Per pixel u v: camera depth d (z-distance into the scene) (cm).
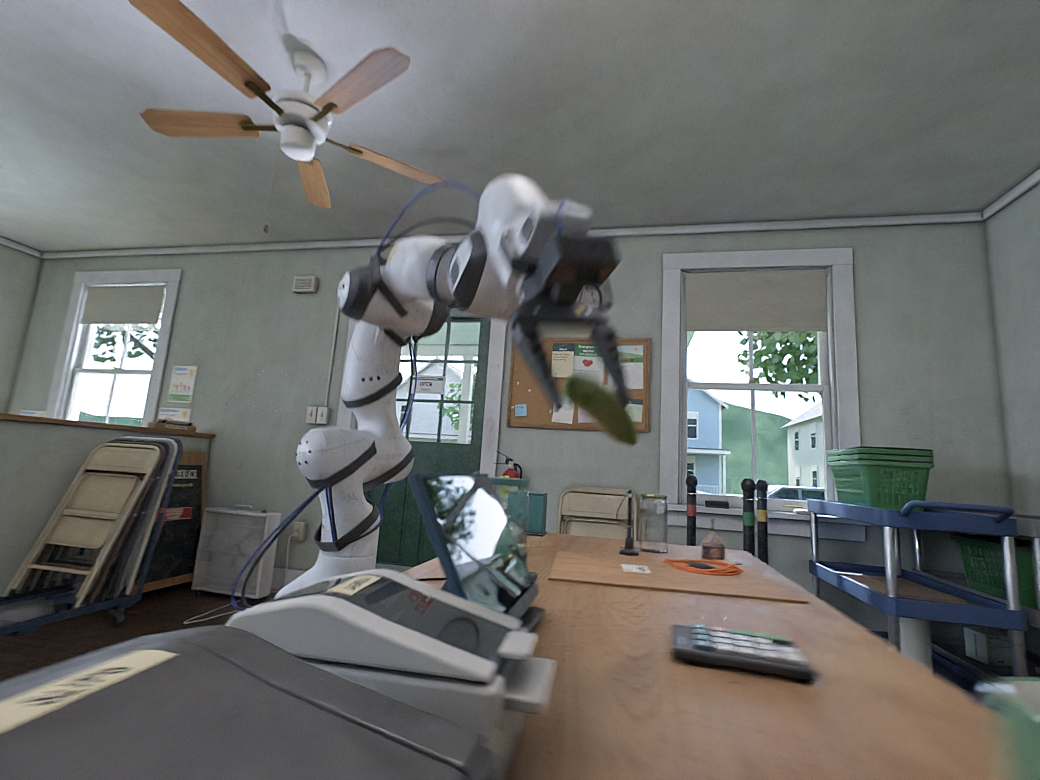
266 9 183.1
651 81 204.8
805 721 40.0
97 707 15.9
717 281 310.1
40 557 257.9
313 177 237.6
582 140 243.7
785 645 54.2
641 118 226.2
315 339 365.0
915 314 283.7
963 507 177.0
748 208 294.9
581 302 54.2
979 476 264.1
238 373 374.1
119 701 16.4
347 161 273.2
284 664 21.3
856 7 168.4
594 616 65.4
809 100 209.8
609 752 33.8
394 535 337.7
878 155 241.5
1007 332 264.8
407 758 17.6
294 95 193.1
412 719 19.8
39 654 218.9
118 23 193.6
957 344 276.7
